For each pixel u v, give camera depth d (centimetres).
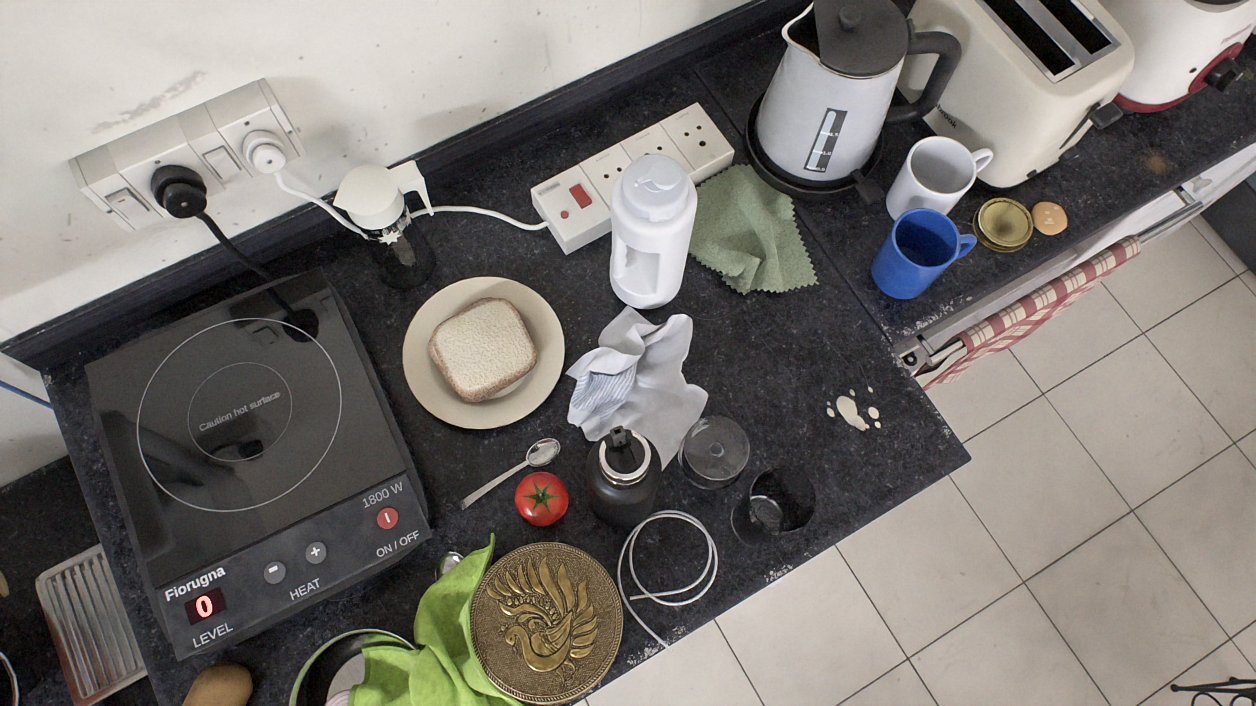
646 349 103.3
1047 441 189.6
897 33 93.3
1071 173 113.5
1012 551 181.0
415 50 89.6
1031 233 108.6
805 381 102.5
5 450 113.0
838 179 108.6
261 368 95.0
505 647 83.4
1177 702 171.4
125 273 95.7
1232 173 173.9
